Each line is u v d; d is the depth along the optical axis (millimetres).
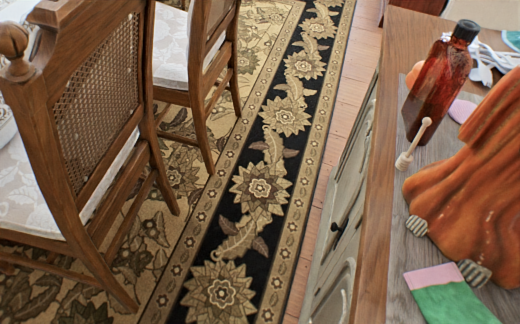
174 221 1303
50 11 418
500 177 384
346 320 527
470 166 409
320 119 1689
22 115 452
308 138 1603
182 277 1164
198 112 1214
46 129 492
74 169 672
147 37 767
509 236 414
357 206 768
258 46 2097
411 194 506
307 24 2283
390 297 427
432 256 464
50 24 421
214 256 1217
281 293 1137
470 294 427
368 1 2543
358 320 410
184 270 1181
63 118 563
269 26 2254
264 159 1512
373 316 414
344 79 1918
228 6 1259
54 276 1148
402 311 416
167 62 1196
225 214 1329
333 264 858
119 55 689
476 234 429
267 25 2261
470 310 413
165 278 1160
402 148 595
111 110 754
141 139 1040
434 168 475
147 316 1076
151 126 997
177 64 1194
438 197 456
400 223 498
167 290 1133
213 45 1176
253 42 2124
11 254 1030
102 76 649
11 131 911
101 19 546
